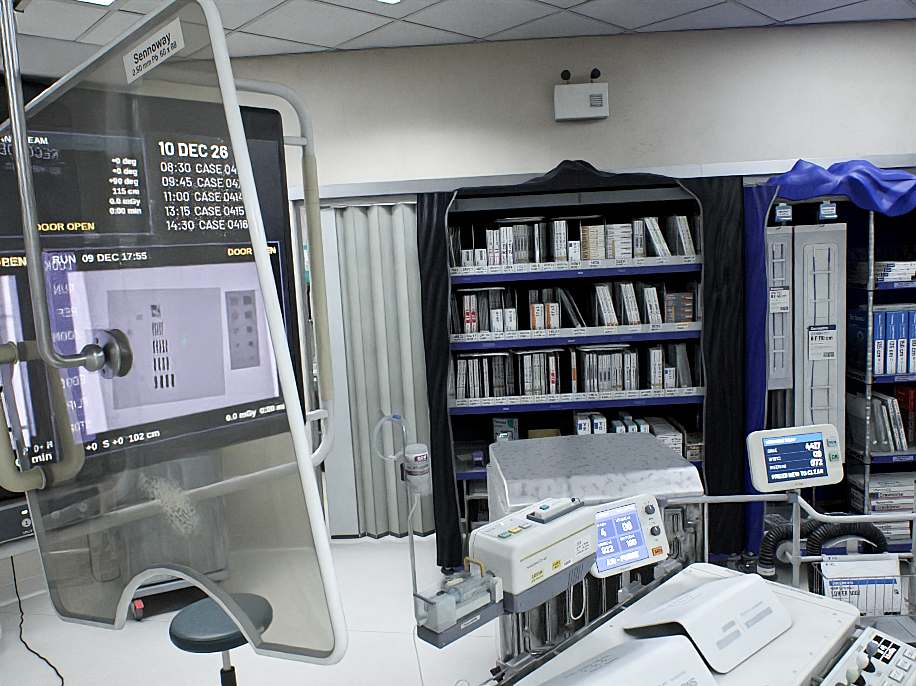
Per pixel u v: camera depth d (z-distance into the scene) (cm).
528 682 169.5
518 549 169.2
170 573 85.1
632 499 216.4
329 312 440.1
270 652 76.3
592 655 179.3
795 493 221.5
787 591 205.7
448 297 351.5
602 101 407.1
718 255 344.7
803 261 357.6
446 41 407.8
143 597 396.2
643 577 262.7
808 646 177.3
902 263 352.5
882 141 415.3
